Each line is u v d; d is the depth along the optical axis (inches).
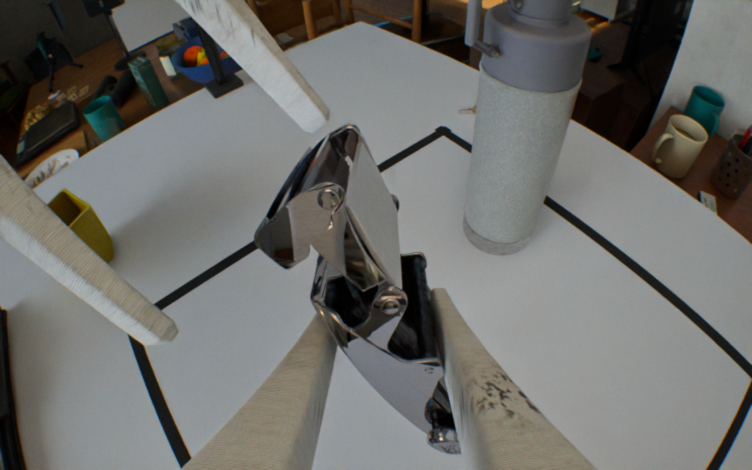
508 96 9.60
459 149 19.09
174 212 18.60
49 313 15.30
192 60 35.15
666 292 12.59
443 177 17.94
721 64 22.67
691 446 8.80
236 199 18.61
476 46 8.52
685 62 25.76
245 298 14.91
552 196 16.45
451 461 10.31
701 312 11.72
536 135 10.12
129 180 20.93
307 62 27.24
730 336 10.77
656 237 14.26
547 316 12.91
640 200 15.66
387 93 23.14
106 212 19.38
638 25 39.27
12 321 15.15
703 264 13.00
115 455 11.01
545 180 11.75
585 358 11.67
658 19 40.23
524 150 10.61
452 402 2.38
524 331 12.69
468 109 21.05
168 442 11.35
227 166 20.38
